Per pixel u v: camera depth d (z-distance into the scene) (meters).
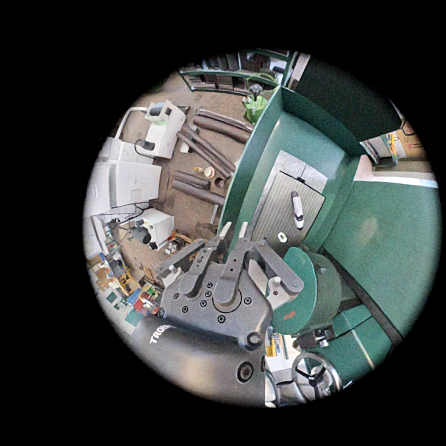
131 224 1.380
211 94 0.702
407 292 0.117
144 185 0.875
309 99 0.240
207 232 1.649
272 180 0.554
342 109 0.206
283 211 0.531
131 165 0.533
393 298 0.161
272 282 0.068
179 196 1.353
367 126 0.202
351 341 0.138
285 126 0.432
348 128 0.292
